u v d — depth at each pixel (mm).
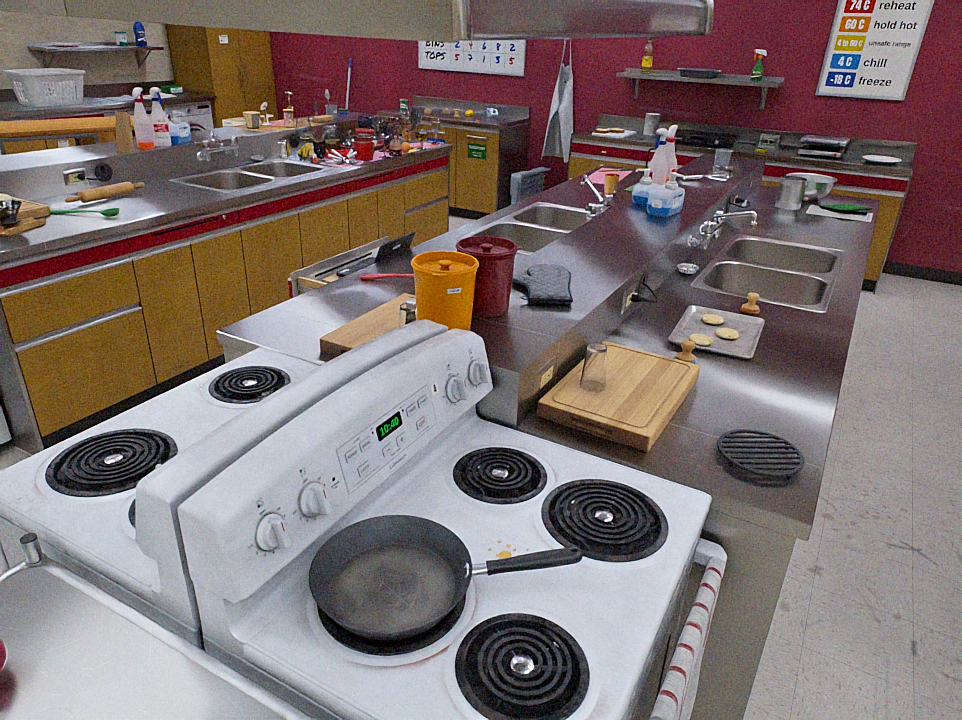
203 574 1021
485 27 538
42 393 2890
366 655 1023
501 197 6512
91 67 6789
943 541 2697
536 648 1074
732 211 3526
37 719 964
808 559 2574
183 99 6991
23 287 2735
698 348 2022
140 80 7248
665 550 1249
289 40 7711
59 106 6083
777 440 1567
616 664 1028
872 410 3599
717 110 5806
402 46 7043
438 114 6651
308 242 4054
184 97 7059
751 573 1439
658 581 1182
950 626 2317
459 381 1410
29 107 5945
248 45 7573
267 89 7943
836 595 2418
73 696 996
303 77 7804
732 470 1485
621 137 5702
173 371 3438
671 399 1668
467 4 495
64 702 988
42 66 6412
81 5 693
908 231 5456
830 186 3756
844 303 2415
